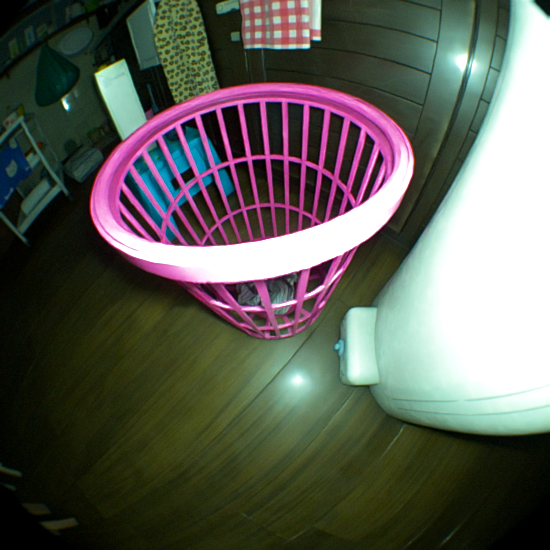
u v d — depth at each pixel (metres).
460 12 0.084
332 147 0.458
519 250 0.083
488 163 0.112
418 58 0.199
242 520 0.233
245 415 0.383
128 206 0.751
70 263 0.622
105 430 0.330
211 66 0.443
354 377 0.332
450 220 0.177
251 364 0.443
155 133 0.260
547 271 0.059
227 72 0.455
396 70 0.241
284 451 0.337
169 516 0.214
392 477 0.271
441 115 0.244
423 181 0.357
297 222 0.642
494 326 0.103
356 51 0.254
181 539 0.168
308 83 0.365
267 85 0.280
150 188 0.500
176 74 0.437
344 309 0.497
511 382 0.079
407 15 0.147
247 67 0.409
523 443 0.180
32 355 0.410
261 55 0.360
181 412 0.383
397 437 0.326
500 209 0.100
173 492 0.263
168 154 0.293
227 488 0.285
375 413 0.365
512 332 0.085
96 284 0.566
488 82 0.145
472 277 0.132
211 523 0.220
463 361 0.134
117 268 0.594
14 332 0.446
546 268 0.060
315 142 0.479
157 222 0.566
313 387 0.410
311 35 0.241
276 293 0.509
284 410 0.387
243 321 0.497
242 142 0.652
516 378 0.075
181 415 0.379
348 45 0.252
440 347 0.169
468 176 0.148
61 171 0.872
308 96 0.283
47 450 0.220
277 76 0.391
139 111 0.422
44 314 0.504
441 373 0.164
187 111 0.286
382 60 0.241
